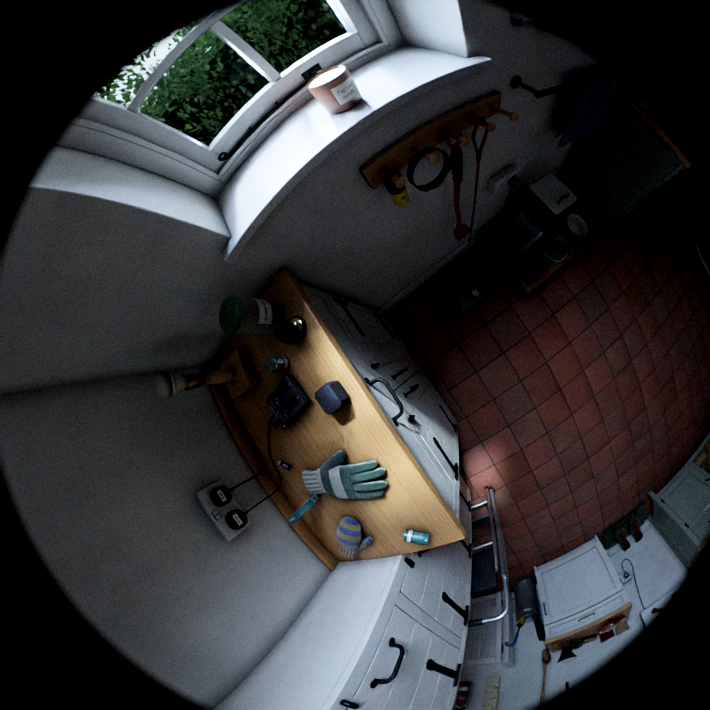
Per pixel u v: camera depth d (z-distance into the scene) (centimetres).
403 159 34.6
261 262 44.1
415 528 42.6
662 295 54.7
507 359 108.8
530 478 105.6
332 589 40.6
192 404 51.9
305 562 47.1
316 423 49.4
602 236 72.3
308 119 24.3
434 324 122.7
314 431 49.9
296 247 47.0
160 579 17.0
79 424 19.7
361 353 62.8
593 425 87.6
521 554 106.1
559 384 96.9
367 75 18.7
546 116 26.0
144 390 40.0
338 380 46.0
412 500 42.3
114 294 21.3
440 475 54.8
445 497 48.6
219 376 48.8
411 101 21.5
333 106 20.1
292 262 50.9
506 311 106.2
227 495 40.8
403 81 17.0
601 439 84.7
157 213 18.3
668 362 56.5
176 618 12.5
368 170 34.1
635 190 28.0
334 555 53.9
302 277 59.2
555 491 98.1
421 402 82.5
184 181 25.8
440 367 123.7
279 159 27.2
